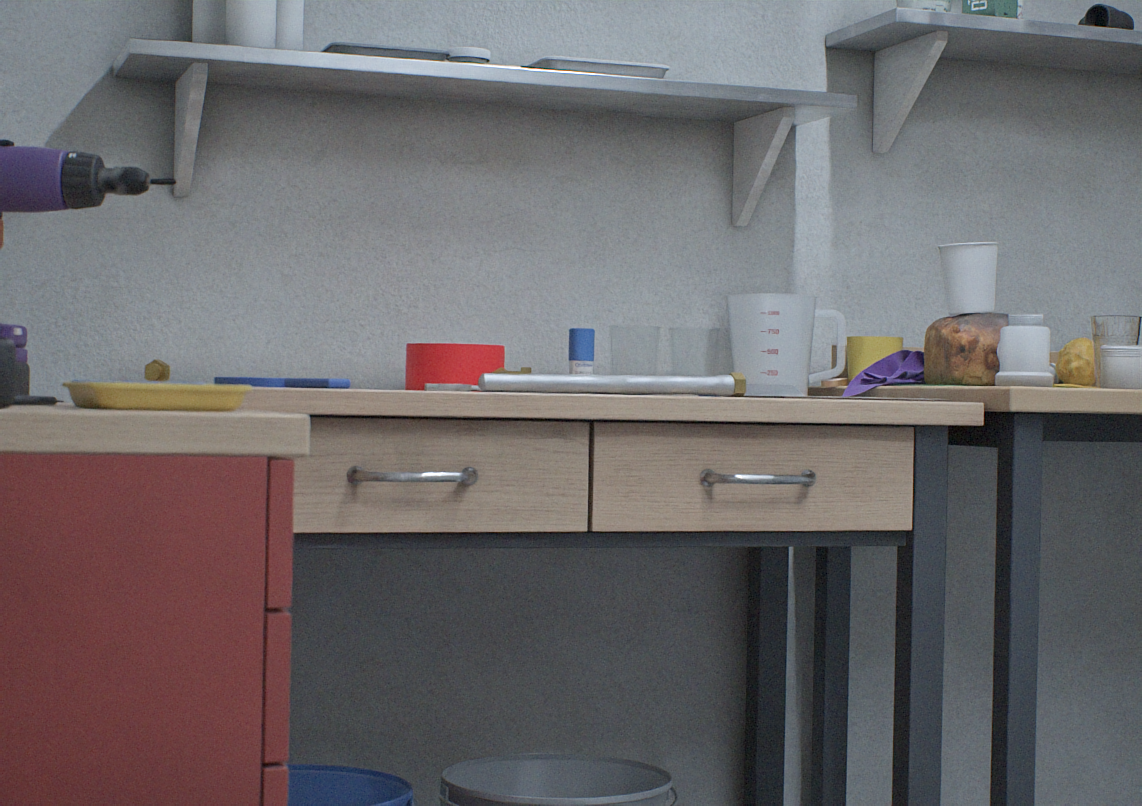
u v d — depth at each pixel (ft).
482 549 8.905
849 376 9.017
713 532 7.503
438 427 7.069
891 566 9.595
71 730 4.393
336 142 8.660
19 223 8.219
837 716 9.238
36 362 8.248
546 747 9.017
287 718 4.561
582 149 9.041
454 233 8.844
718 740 9.302
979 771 9.772
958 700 9.728
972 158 9.718
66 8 8.272
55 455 4.375
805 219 9.420
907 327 9.609
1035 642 7.713
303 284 8.619
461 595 8.874
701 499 7.413
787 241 9.390
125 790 4.434
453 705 8.868
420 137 8.786
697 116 9.116
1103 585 9.998
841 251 9.486
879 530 7.668
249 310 8.542
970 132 9.712
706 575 9.271
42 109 8.244
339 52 8.083
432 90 8.502
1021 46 9.305
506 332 8.930
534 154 8.964
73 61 8.284
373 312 8.724
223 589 4.502
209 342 8.486
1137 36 9.181
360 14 8.689
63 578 4.384
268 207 8.564
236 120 8.514
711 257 9.260
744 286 9.318
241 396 4.687
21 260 8.223
